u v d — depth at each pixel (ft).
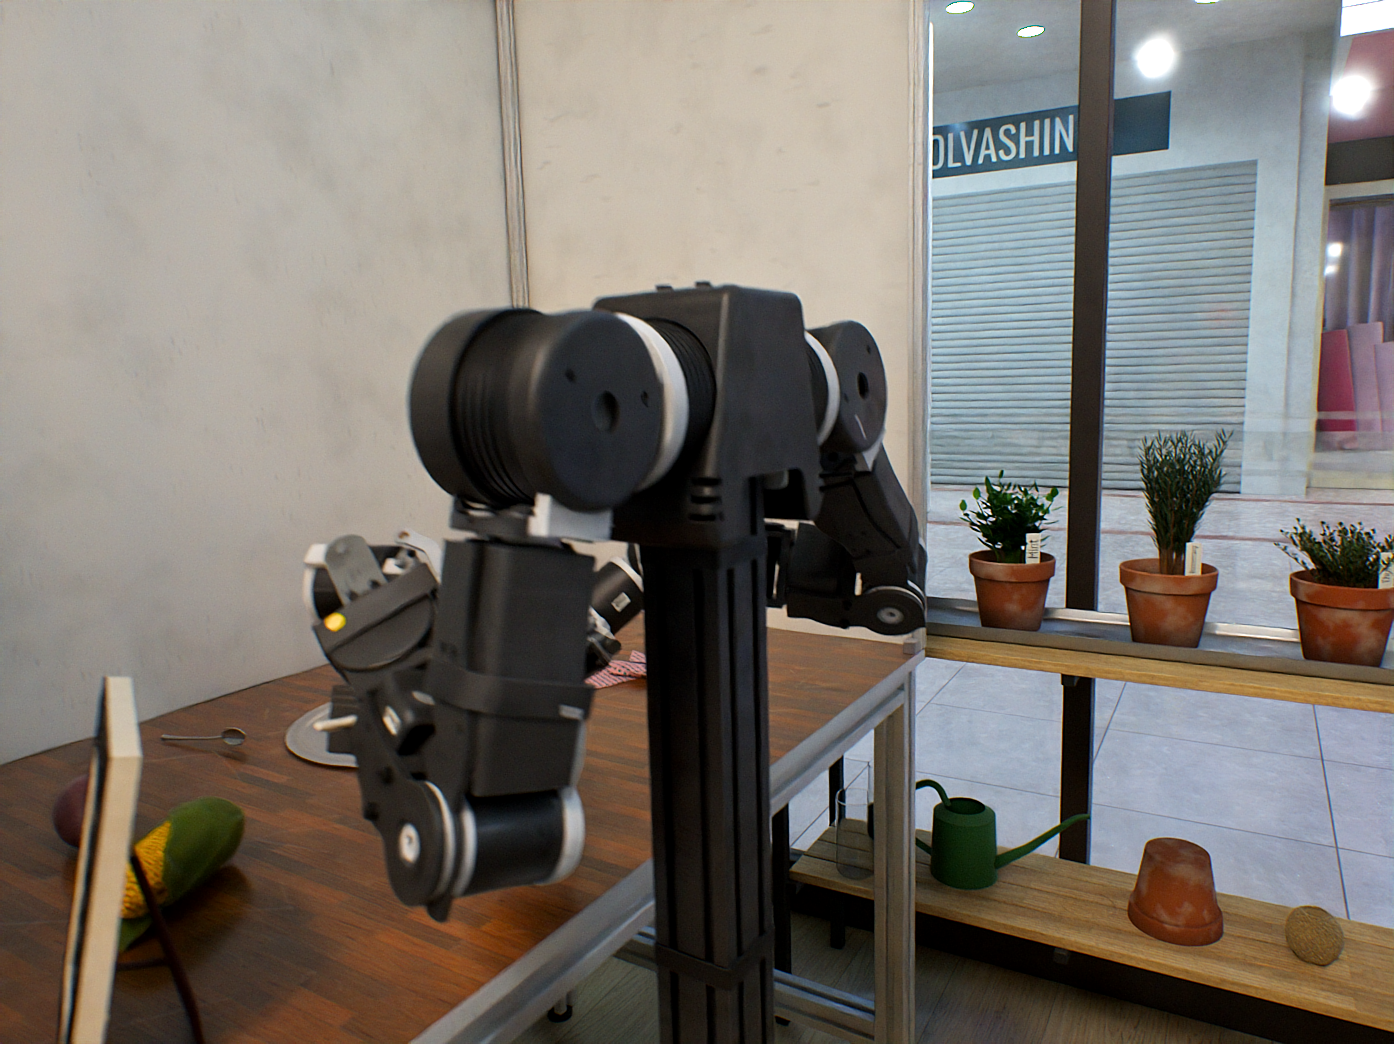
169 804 3.018
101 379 3.590
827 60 4.368
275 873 2.572
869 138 4.321
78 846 2.663
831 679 4.069
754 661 2.159
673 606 2.049
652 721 2.124
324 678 4.274
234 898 2.451
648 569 2.073
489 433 1.489
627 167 4.998
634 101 4.923
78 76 3.475
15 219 3.334
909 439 4.330
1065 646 4.870
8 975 2.153
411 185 4.796
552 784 1.580
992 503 5.096
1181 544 4.771
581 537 1.578
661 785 2.134
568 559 1.575
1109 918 5.093
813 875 5.611
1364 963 4.658
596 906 2.397
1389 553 4.315
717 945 2.109
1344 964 4.653
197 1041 1.899
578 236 5.234
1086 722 5.810
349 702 2.130
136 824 2.885
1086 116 5.357
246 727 3.684
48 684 3.503
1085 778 5.859
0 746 3.377
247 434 4.114
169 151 3.777
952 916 5.214
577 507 1.533
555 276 5.347
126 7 3.613
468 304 5.166
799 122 4.471
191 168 3.855
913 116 4.128
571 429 1.491
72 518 3.533
